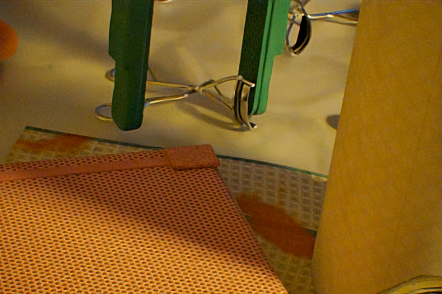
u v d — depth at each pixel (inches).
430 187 21.13
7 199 24.58
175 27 33.83
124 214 24.60
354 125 22.10
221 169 27.93
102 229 24.10
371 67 21.24
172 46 32.88
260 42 28.81
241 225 24.75
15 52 31.01
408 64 20.38
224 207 25.20
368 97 21.48
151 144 28.68
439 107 20.32
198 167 26.24
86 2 34.51
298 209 26.96
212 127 29.62
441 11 19.53
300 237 26.14
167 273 23.17
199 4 35.21
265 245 25.76
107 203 24.85
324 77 32.38
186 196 25.38
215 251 23.91
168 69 31.79
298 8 32.82
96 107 29.79
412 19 20.00
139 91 27.73
